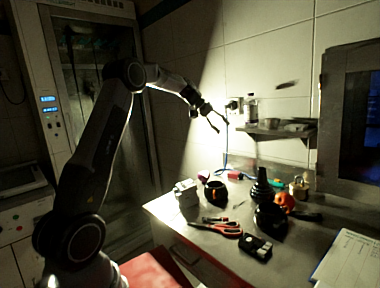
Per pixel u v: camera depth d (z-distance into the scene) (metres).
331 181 0.733
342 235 0.625
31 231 1.110
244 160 1.169
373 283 0.472
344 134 0.951
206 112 0.751
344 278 0.491
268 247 0.594
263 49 0.964
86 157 0.390
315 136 0.877
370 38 0.686
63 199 0.374
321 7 0.766
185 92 0.721
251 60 1.021
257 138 1.091
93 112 0.441
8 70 1.530
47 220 0.373
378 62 0.577
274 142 1.023
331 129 0.698
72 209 0.360
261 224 0.686
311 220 0.725
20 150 1.625
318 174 0.760
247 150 1.155
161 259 0.749
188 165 1.602
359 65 0.609
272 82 0.966
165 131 1.741
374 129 5.252
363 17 0.688
